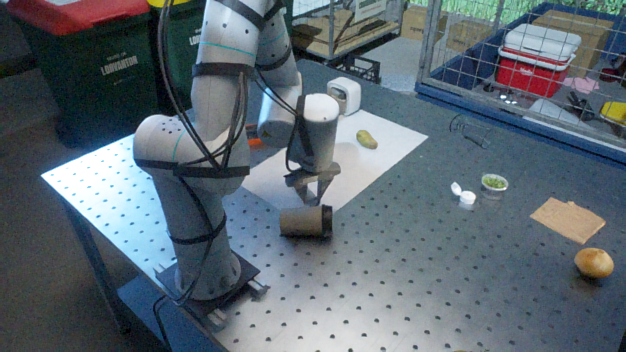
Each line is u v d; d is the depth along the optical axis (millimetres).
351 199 1359
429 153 1557
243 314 1030
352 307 1045
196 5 2843
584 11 3105
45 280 2233
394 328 1000
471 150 1571
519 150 1571
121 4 2511
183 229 904
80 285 2207
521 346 964
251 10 760
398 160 1523
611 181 1428
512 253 1180
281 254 1187
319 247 1199
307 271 1132
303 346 965
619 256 1171
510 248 1195
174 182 848
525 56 2633
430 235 1234
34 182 2872
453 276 1119
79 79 2517
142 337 1976
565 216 1289
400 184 1417
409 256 1172
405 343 970
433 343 970
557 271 1131
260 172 1469
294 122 1030
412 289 1086
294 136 1043
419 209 1321
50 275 2258
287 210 1206
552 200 1350
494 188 1321
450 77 2431
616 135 2347
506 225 1266
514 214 1303
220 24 756
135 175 1457
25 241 2450
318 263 1154
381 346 964
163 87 3281
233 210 1319
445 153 1557
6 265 2312
